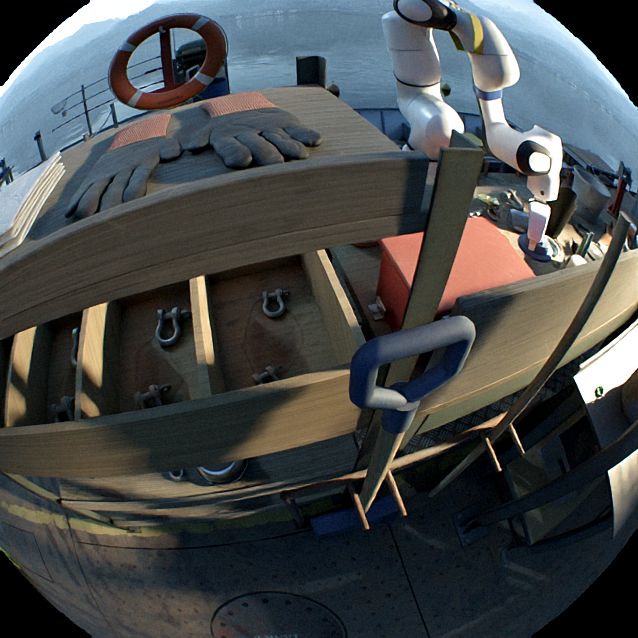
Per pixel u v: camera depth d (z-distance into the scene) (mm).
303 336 705
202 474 829
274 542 1178
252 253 249
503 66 414
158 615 863
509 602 823
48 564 841
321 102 430
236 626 890
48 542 960
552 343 612
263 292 745
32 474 487
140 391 630
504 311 419
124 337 708
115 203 267
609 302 600
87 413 461
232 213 219
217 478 816
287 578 1074
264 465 893
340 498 1290
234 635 851
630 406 553
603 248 801
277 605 982
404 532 1185
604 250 795
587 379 670
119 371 656
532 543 850
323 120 380
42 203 315
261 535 1196
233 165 289
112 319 681
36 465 449
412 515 1229
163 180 305
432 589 990
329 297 615
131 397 621
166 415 395
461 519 1180
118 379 641
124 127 447
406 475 1342
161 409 398
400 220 262
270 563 1117
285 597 1010
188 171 311
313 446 926
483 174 2830
